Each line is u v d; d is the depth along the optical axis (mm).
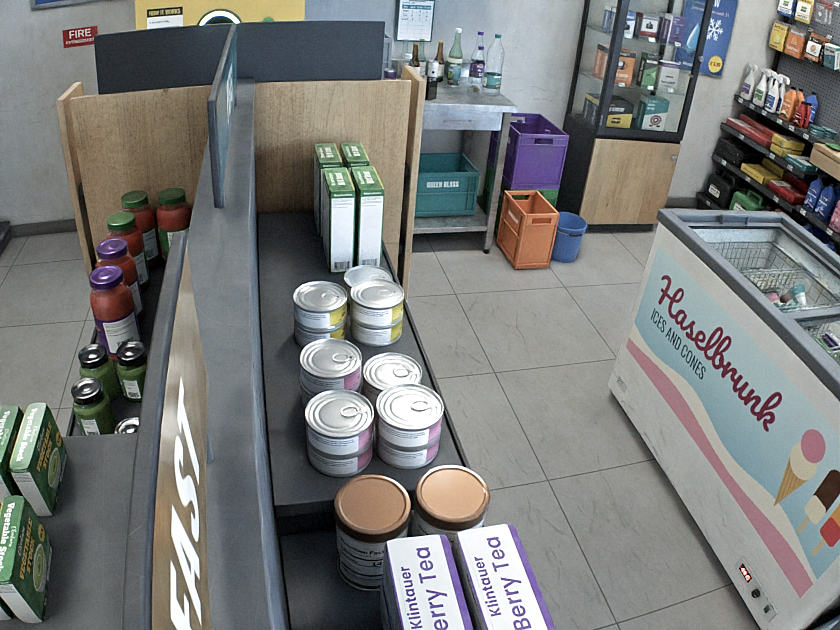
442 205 3342
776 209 3610
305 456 789
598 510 2034
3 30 2504
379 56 1219
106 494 523
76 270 2949
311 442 750
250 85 1122
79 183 1220
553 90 3570
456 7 3137
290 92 1216
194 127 1202
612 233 3819
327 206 1108
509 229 3355
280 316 1034
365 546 640
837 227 3074
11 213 3100
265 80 1188
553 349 2771
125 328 968
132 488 193
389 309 958
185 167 1247
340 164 1182
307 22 1139
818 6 3096
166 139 1199
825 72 3339
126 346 903
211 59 1130
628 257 3575
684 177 4186
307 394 840
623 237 3790
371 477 687
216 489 365
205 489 328
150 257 1234
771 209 3657
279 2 2234
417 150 1367
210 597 302
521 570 570
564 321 2962
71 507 503
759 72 3801
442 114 2881
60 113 1093
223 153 671
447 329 2824
